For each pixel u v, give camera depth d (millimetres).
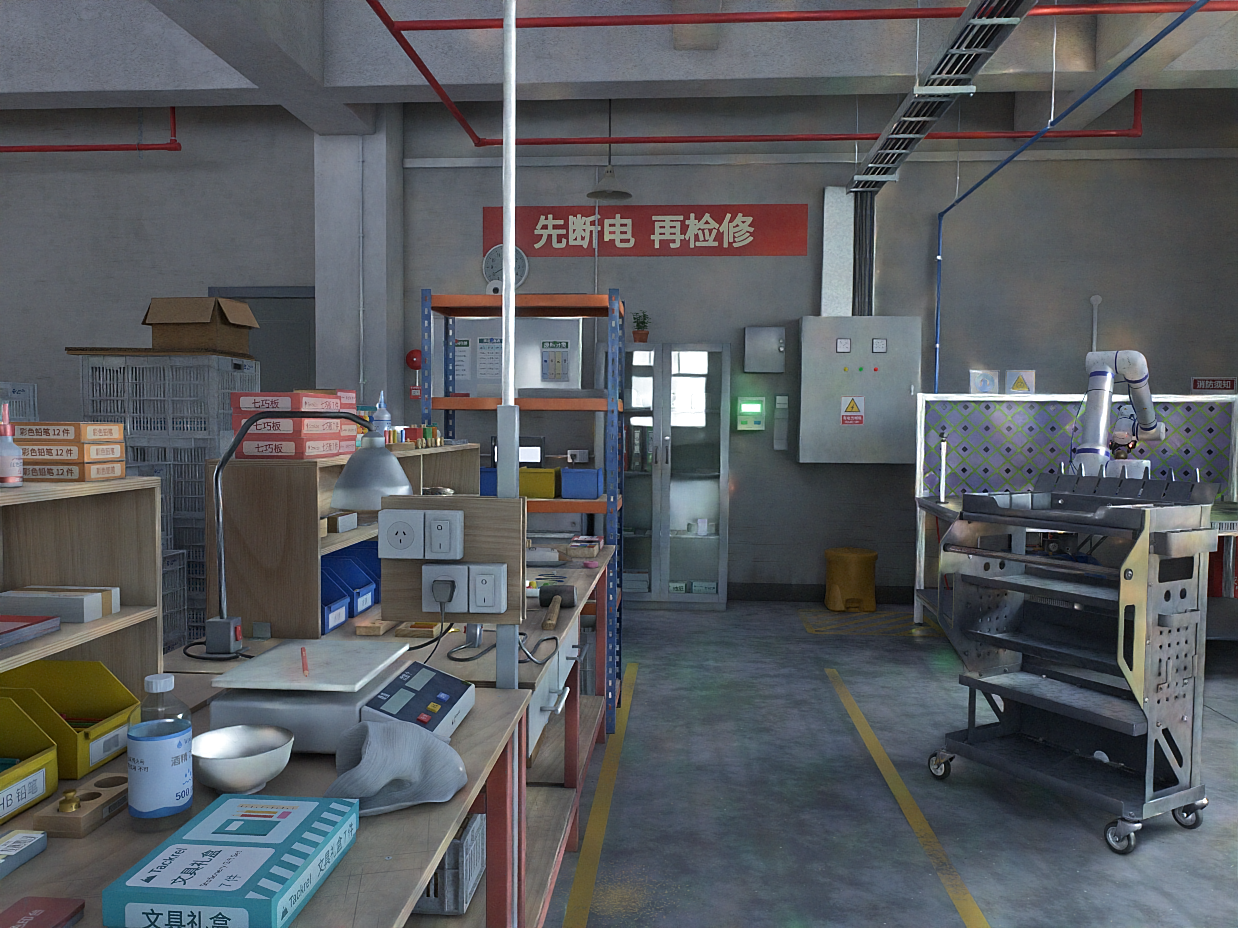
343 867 1046
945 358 6616
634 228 6738
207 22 4643
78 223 7060
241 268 6979
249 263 6973
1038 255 6535
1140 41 4774
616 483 3824
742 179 6666
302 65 5226
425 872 1038
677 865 2733
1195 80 5311
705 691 4502
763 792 3278
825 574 6753
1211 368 6481
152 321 4676
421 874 1031
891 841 2903
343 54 5517
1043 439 5922
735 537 6790
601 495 4135
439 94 5147
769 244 6670
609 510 3832
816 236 6645
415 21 4280
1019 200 6527
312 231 6925
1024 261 6544
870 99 6572
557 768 2961
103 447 1372
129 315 7064
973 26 3790
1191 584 2925
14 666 1161
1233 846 2889
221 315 4702
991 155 6489
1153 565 2813
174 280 7024
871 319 6448
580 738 3243
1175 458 5844
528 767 2960
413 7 5473
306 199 6917
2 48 5676
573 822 2808
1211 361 6479
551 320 6807
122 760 1366
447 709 1460
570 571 3116
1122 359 4873
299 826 1034
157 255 7025
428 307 3850
